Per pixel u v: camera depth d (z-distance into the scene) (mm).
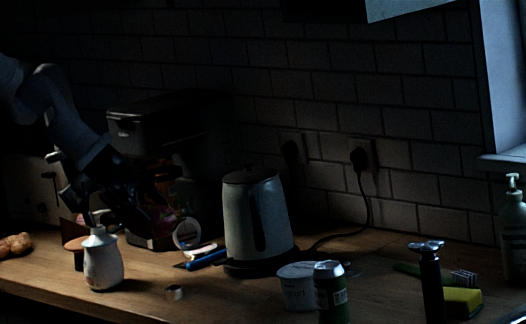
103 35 3676
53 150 3461
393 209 2995
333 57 3033
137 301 2751
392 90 2920
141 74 3583
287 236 2847
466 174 2814
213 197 3188
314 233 3073
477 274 2651
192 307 2669
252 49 3232
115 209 2545
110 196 2532
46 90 2546
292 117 3178
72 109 2824
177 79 3473
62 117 2552
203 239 3140
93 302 2789
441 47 2790
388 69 2915
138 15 3538
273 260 2818
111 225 3372
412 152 2915
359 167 3005
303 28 3087
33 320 3019
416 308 2503
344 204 3109
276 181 2835
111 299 2786
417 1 2604
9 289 3033
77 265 3012
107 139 2530
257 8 3191
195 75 3419
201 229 3138
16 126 4108
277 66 3178
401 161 2945
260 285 2750
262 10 3177
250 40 3230
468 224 2843
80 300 2824
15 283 3008
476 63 2738
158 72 3526
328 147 3108
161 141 3050
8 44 4038
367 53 2951
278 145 3238
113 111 3113
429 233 2928
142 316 2668
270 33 3172
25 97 2540
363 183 3048
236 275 2818
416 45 2840
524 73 2813
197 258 2982
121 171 2597
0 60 2463
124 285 2869
